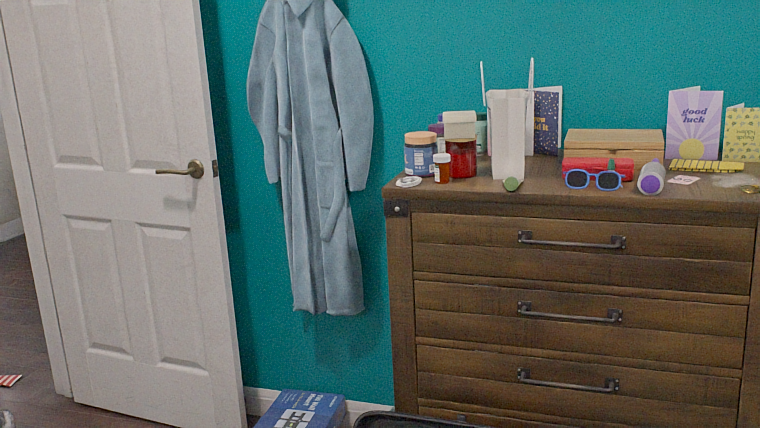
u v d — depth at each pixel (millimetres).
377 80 2309
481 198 1766
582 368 1816
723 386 1718
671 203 1630
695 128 1936
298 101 2262
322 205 2320
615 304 1743
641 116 2092
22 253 4834
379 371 2613
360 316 2574
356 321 2584
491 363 1891
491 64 2183
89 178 2589
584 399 1838
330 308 2478
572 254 1742
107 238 2641
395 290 1917
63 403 2986
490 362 1891
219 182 2398
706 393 1735
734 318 1665
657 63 2039
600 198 1677
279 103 2304
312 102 2212
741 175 1781
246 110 2484
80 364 2891
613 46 2063
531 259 1777
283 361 2734
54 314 2922
